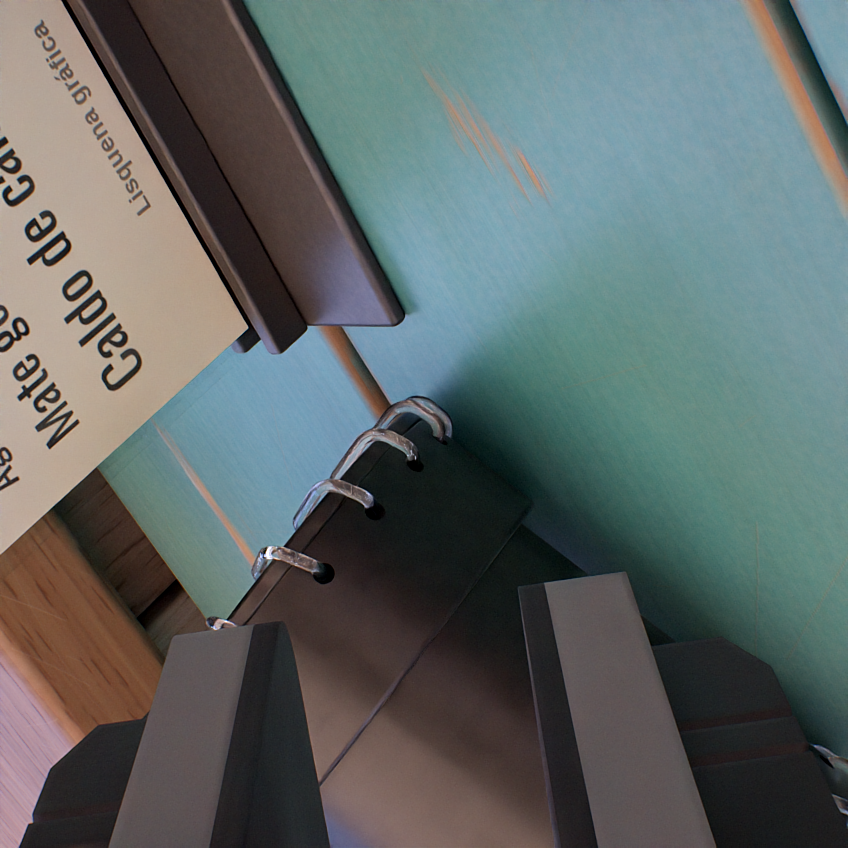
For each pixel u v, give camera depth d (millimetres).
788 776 90
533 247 294
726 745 94
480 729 290
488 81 275
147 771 92
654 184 267
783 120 244
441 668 292
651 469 313
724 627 330
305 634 287
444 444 319
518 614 299
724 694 100
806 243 256
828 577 302
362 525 293
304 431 379
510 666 294
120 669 455
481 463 323
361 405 358
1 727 474
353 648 287
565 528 342
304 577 289
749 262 266
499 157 285
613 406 308
